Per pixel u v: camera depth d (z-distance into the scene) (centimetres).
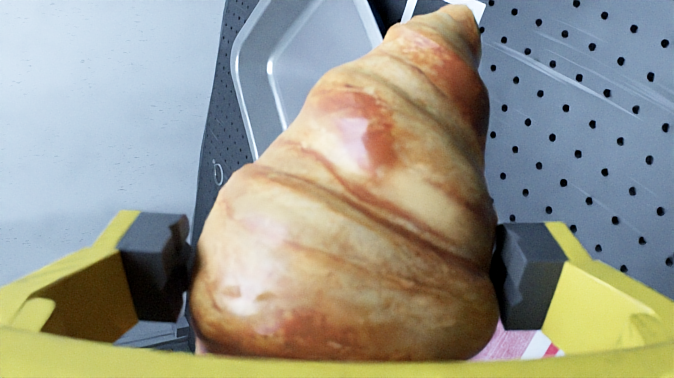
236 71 64.6
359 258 7.4
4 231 75.6
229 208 8.5
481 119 9.7
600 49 28.6
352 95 8.8
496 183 37.4
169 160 90.1
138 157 85.7
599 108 29.3
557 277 8.1
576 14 29.7
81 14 64.9
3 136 67.0
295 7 56.6
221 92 81.9
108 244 8.0
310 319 7.1
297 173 8.7
